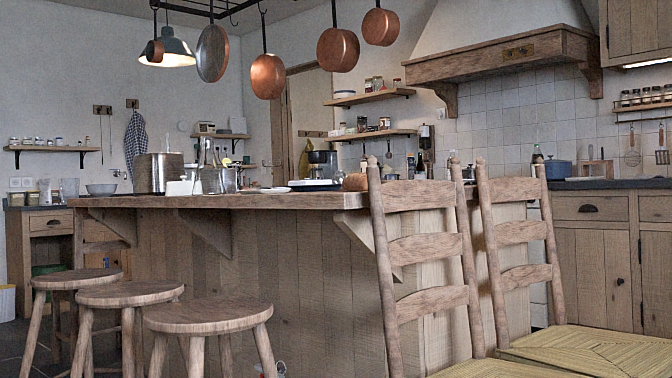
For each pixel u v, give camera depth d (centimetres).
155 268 278.3
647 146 330.2
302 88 801.5
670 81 321.6
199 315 137.1
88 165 521.0
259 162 616.3
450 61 364.8
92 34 526.4
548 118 373.3
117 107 540.5
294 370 199.6
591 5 352.2
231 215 226.6
